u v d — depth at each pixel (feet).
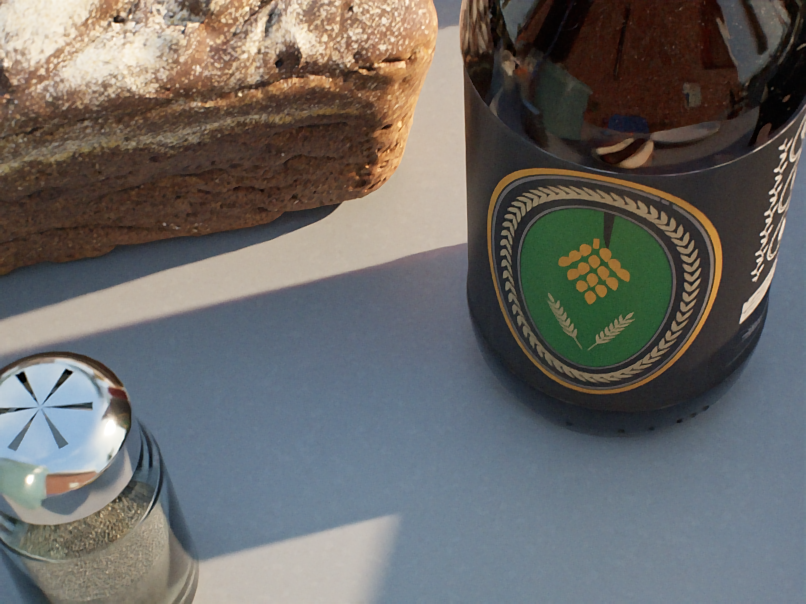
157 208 1.483
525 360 1.366
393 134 1.479
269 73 1.353
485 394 1.465
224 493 1.422
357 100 1.407
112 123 1.352
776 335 1.486
